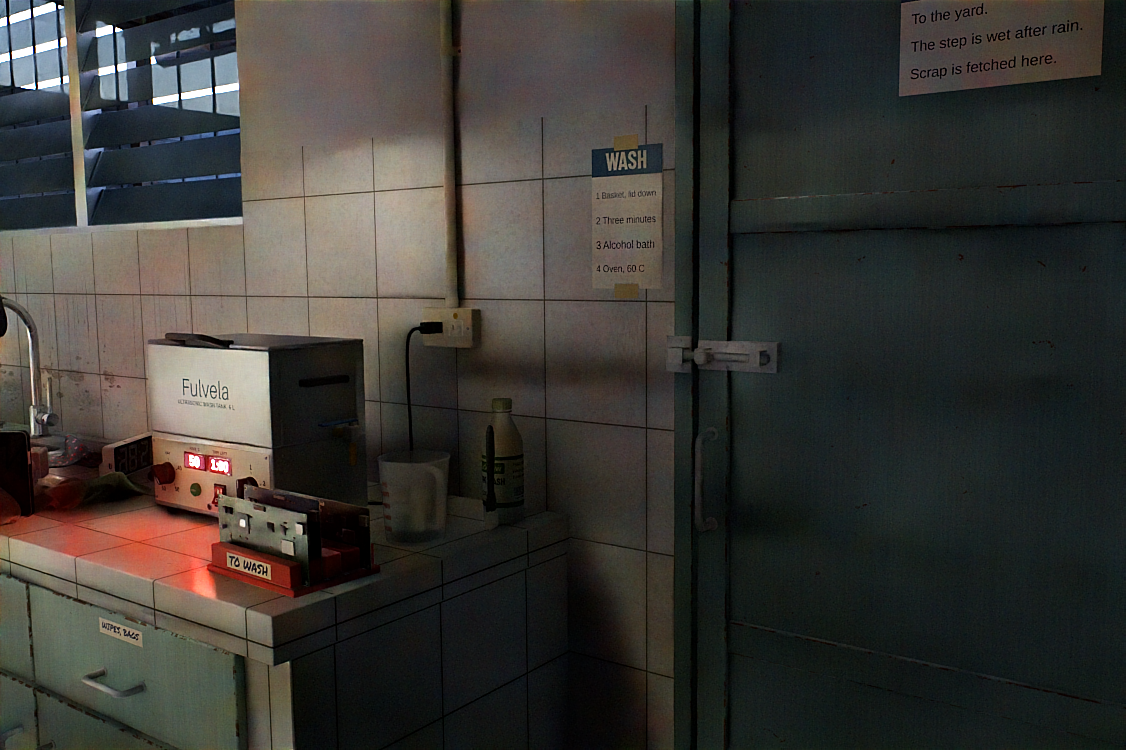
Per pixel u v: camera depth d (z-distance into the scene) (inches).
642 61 61.73
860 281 55.71
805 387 58.17
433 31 71.33
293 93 80.53
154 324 94.64
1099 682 50.49
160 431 69.11
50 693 63.47
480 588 61.26
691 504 62.44
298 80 80.04
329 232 79.39
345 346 66.14
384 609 54.62
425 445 75.40
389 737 55.75
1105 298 48.76
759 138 58.41
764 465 60.14
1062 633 51.29
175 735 55.10
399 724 56.32
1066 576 50.93
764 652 60.76
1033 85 49.74
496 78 68.44
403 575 55.64
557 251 66.65
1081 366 49.65
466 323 70.59
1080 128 48.71
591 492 66.84
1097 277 48.88
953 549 54.10
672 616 64.03
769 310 59.03
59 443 97.79
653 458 63.77
